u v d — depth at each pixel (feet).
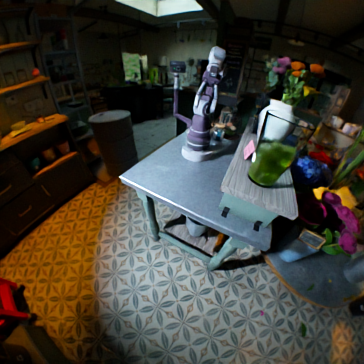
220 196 1.687
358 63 6.116
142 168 2.028
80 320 1.869
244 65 4.516
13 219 2.489
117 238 3.448
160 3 8.505
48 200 3.406
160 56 15.164
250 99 7.712
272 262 2.293
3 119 2.139
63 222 3.565
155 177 1.888
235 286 2.718
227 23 3.798
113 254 3.107
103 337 1.733
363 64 5.837
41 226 3.312
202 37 11.829
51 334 1.459
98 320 1.960
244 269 3.019
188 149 2.254
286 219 3.088
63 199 3.895
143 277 2.786
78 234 3.365
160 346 1.772
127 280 2.691
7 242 2.332
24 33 1.573
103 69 15.130
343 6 2.406
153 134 8.800
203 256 2.832
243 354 1.636
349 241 1.063
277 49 9.518
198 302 2.462
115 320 2.030
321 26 5.257
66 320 1.782
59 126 3.680
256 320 2.130
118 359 1.473
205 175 1.990
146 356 1.600
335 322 1.690
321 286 1.810
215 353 1.694
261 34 9.311
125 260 3.035
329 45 6.827
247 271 2.979
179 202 1.576
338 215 1.484
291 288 1.909
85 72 12.770
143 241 3.465
